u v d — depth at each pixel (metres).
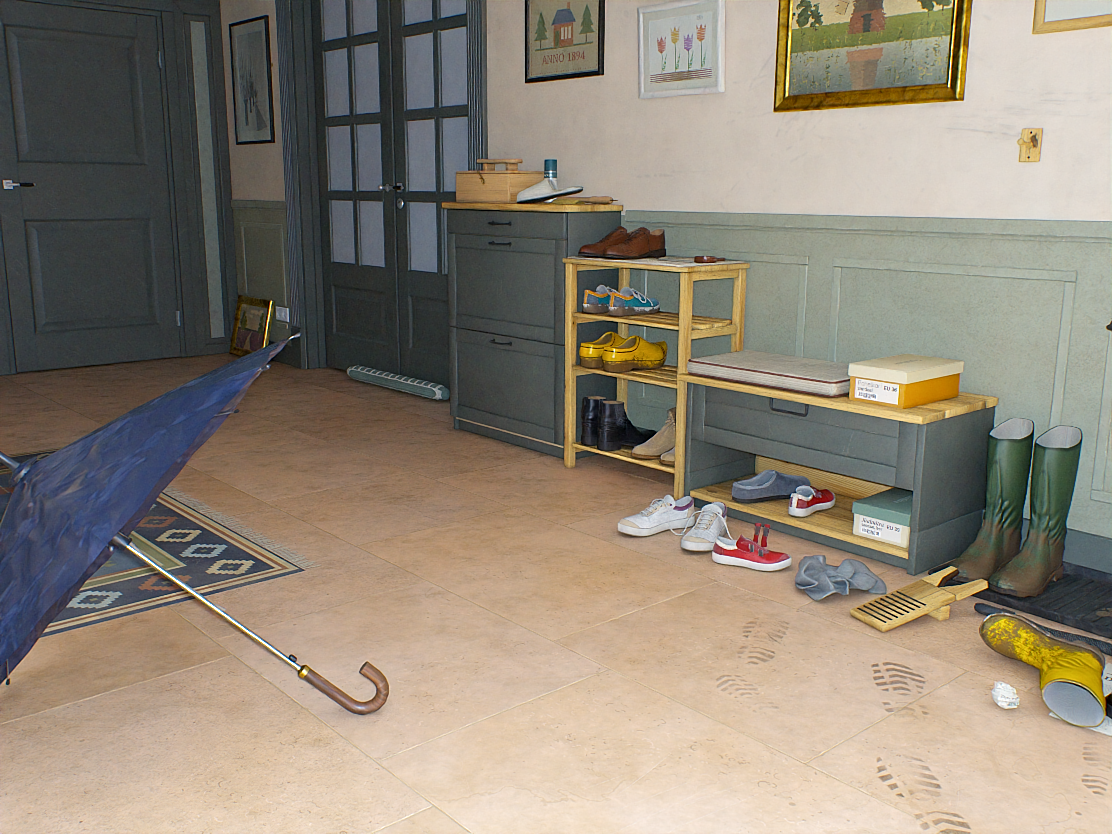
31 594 1.635
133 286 6.425
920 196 3.210
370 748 2.039
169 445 1.721
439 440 4.525
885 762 2.000
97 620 2.625
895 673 2.367
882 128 3.275
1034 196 2.956
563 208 3.950
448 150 5.173
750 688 2.291
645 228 3.864
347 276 6.019
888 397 2.963
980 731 2.118
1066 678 2.149
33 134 5.937
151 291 6.507
